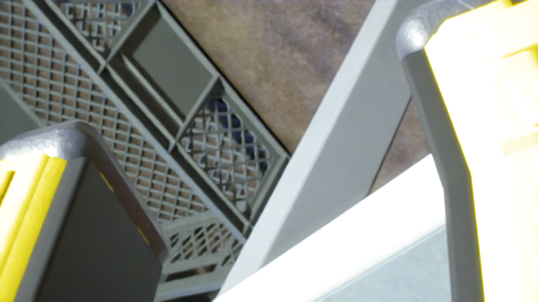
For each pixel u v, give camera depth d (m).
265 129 1.419
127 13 1.381
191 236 1.689
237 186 1.540
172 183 1.608
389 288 0.260
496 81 0.090
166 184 1.608
